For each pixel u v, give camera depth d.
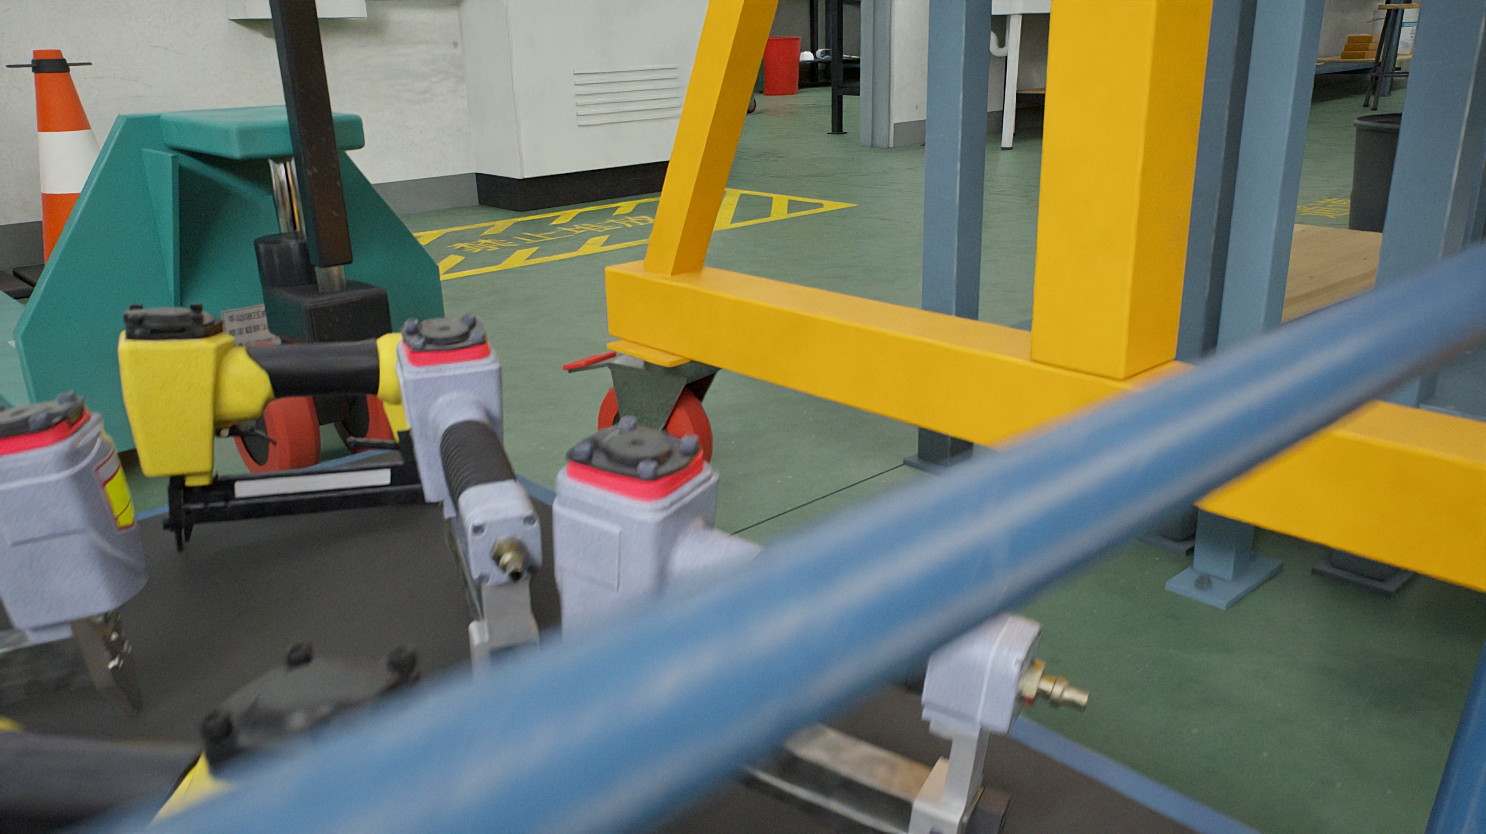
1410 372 0.194
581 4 3.411
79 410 0.599
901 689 0.653
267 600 0.776
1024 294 2.292
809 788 0.527
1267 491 0.772
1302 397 0.165
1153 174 0.797
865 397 1.028
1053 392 0.879
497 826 0.081
